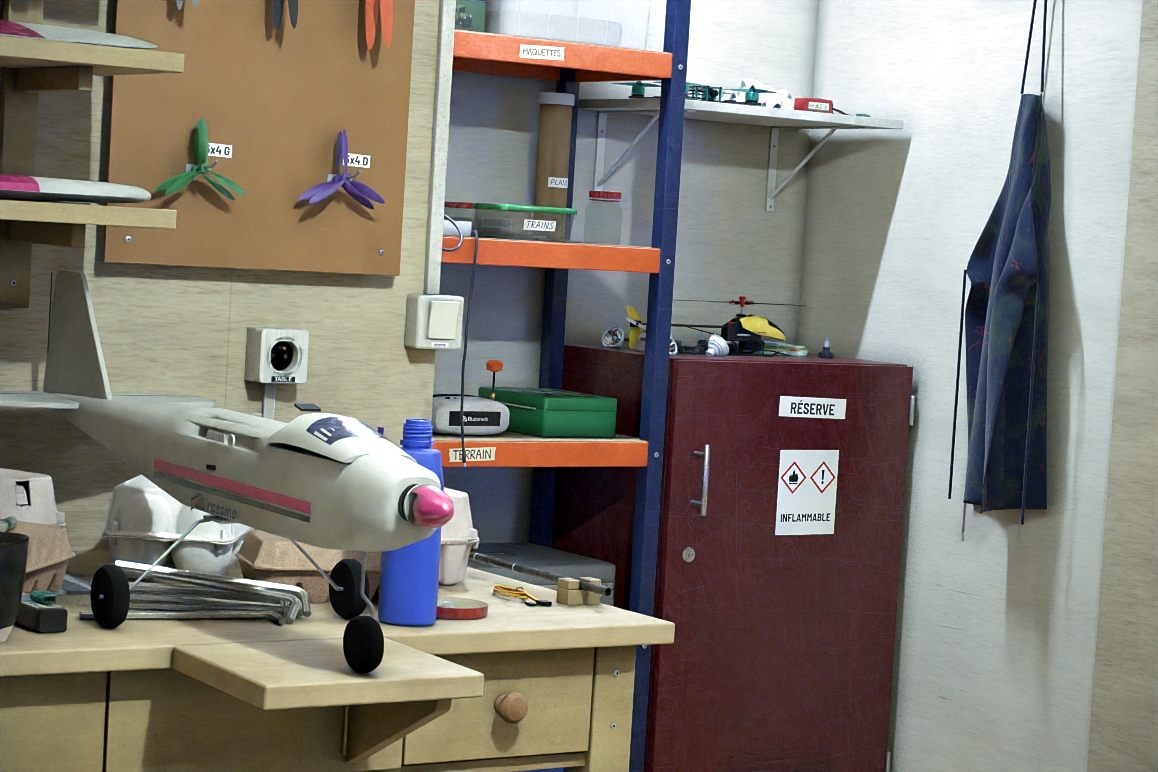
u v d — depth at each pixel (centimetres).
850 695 525.5
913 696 529.3
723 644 506.2
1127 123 482.4
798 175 559.4
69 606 276.0
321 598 288.4
